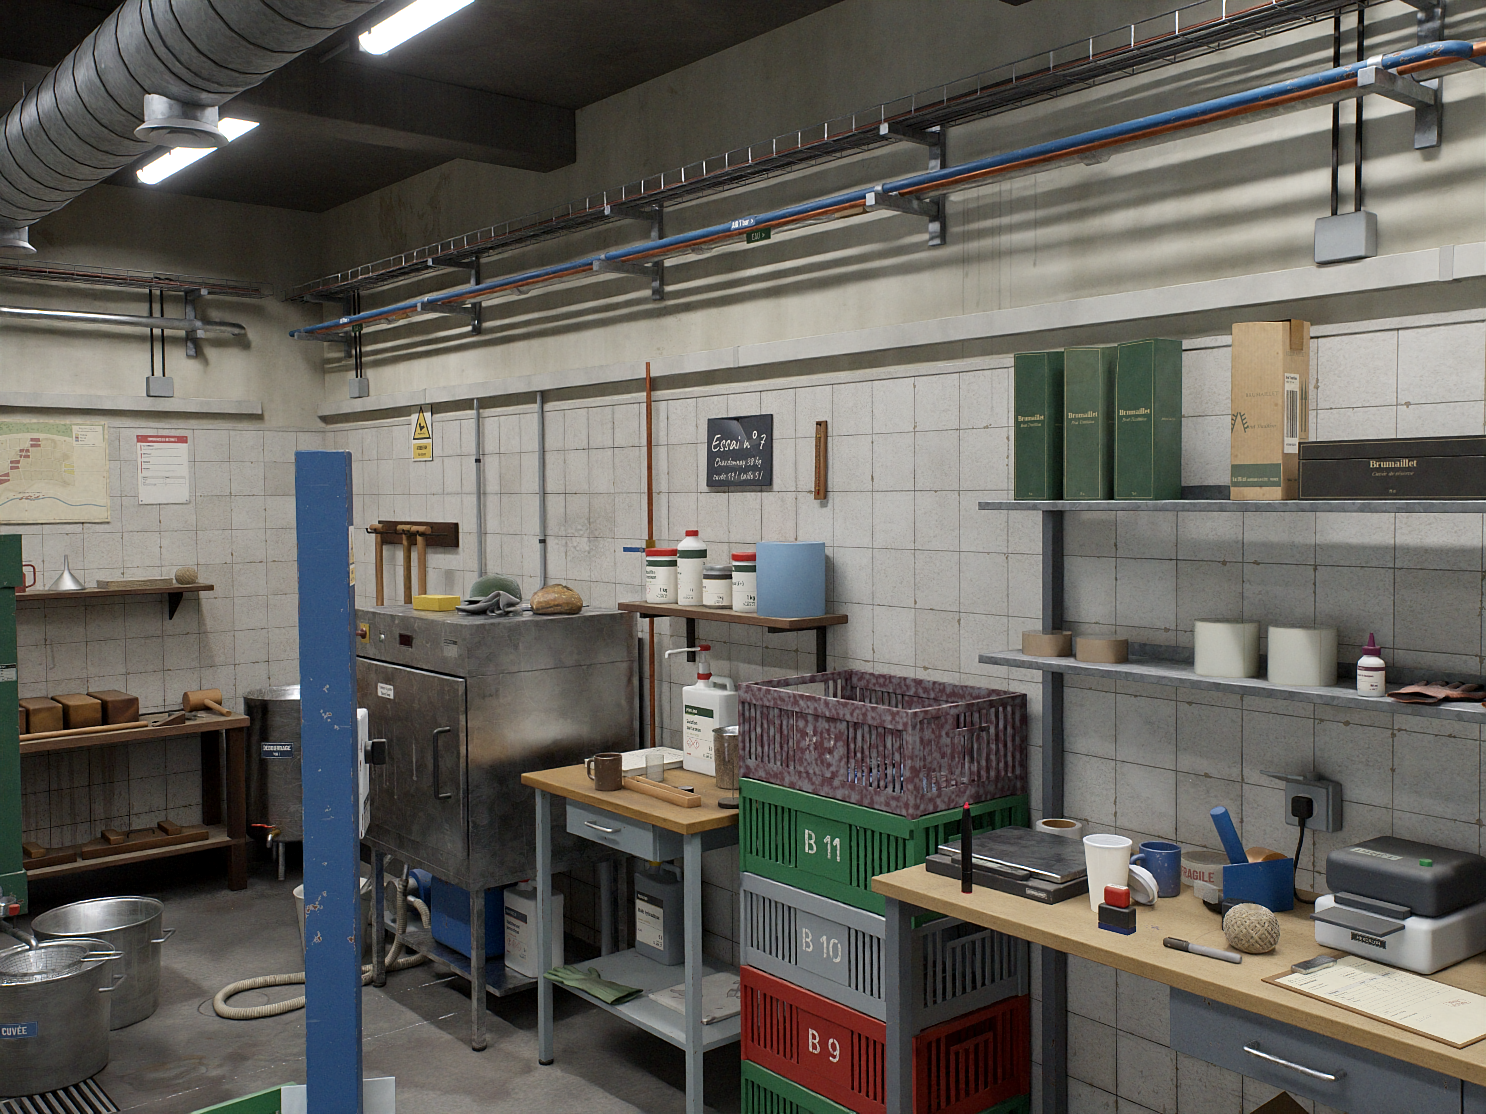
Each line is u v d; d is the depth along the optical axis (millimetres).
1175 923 2510
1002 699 3152
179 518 5978
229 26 2369
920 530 3490
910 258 3491
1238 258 2793
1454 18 2463
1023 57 3195
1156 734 2975
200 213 6006
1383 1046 2008
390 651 4392
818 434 3757
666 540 4340
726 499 4097
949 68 3370
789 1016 3316
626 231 4457
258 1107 2744
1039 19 3157
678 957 4048
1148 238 2953
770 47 3879
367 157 5301
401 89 4245
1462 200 2460
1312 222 2672
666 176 4279
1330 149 2641
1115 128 2752
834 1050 3196
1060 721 3149
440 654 4125
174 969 4849
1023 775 3208
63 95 3031
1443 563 2501
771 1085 3367
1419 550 2532
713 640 4170
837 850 3163
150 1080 3942
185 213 5966
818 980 3231
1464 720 2220
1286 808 2689
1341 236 2574
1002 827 3270
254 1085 3895
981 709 3105
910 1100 2838
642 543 4442
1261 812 2792
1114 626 3048
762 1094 3407
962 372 3364
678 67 4201
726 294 4070
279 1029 4294
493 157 4579
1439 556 2506
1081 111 3075
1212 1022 2252
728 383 4077
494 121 4456
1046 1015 3167
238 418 6133
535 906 4251
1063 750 3168
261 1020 4369
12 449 5549
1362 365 2602
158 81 2678
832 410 3727
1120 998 3073
